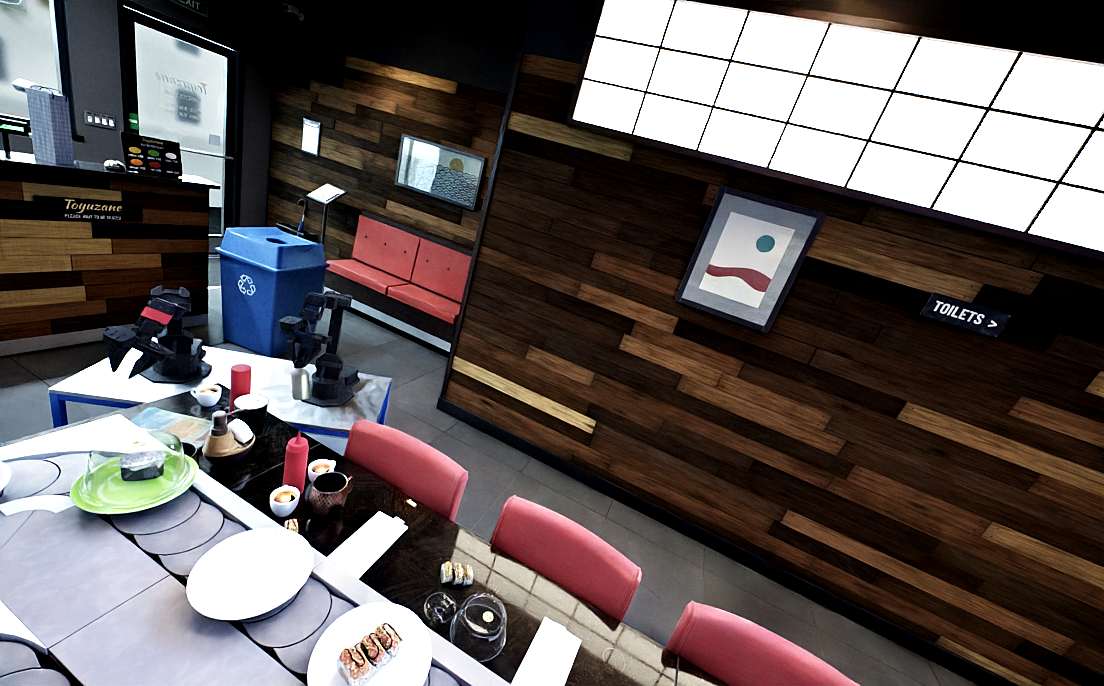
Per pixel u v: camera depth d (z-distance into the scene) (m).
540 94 2.342
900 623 2.248
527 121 2.402
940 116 1.714
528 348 2.716
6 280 2.230
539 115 2.370
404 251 4.208
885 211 1.892
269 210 4.964
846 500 2.211
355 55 4.075
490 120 3.716
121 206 2.529
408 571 1.053
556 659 0.955
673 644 1.077
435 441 2.740
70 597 0.531
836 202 1.951
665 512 2.596
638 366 2.475
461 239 4.083
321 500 1.085
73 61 3.203
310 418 1.594
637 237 2.312
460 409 3.016
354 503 1.198
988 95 1.650
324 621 0.596
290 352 1.300
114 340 1.027
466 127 3.813
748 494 2.399
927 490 2.064
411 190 4.177
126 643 0.504
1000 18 1.628
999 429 1.907
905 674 2.092
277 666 0.526
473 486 2.453
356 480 1.280
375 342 3.827
